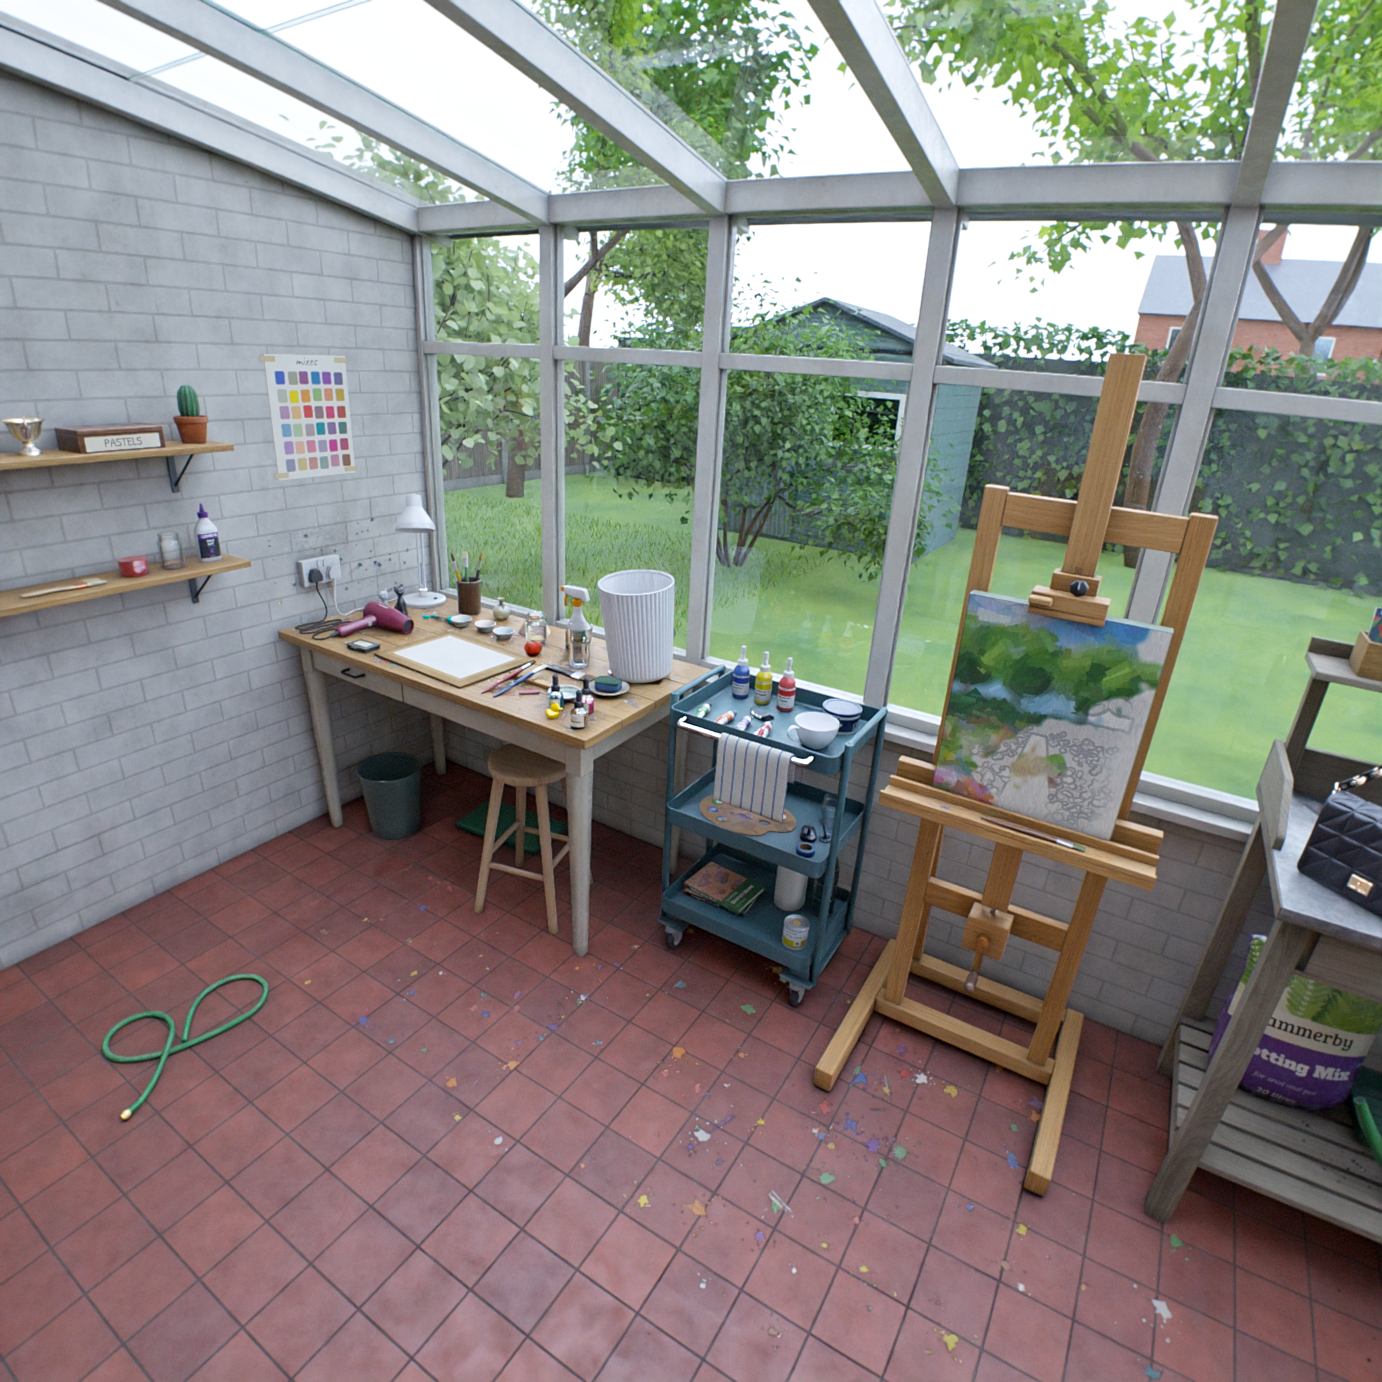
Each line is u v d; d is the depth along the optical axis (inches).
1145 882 61.67
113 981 84.95
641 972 92.56
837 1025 86.49
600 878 109.07
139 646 90.34
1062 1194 68.56
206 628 96.89
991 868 73.74
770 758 75.50
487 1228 63.32
